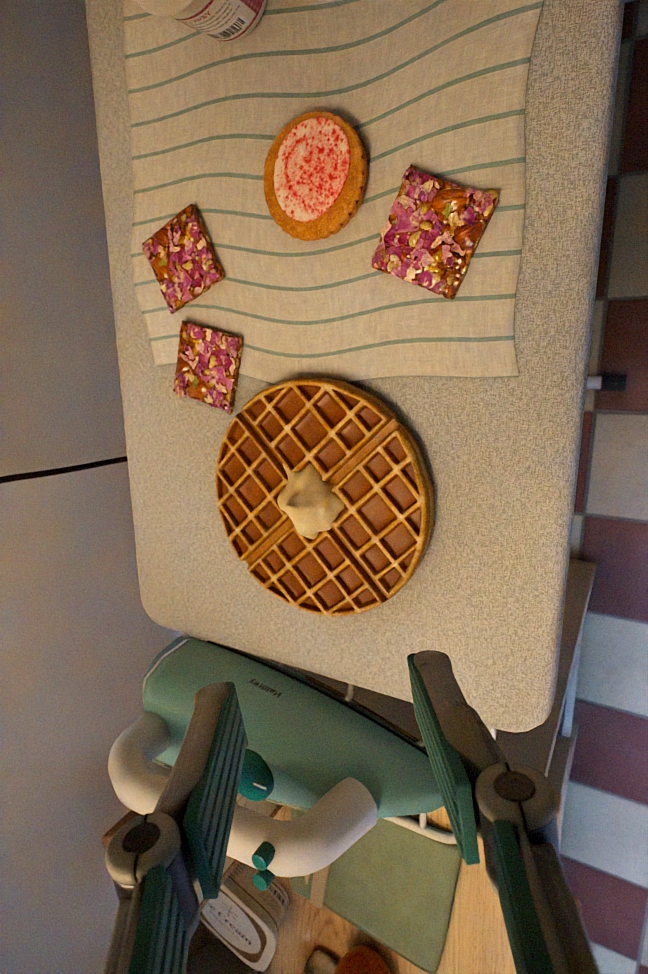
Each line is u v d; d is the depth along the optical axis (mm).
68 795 625
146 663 708
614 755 1236
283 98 379
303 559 438
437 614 405
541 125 310
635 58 966
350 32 349
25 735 570
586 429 1126
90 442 600
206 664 511
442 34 324
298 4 361
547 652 373
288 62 372
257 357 432
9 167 496
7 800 560
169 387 485
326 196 363
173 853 131
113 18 434
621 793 1246
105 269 593
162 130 431
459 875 612
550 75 303
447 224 337
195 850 139
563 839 1337
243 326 433
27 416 535
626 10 958
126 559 661
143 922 115
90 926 674
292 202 375
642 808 1230
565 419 337
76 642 612
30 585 557
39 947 613
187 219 427
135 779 431
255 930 711
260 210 405
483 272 340
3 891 568
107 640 649
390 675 436
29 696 569
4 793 557
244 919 717
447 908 617
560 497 348
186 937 131
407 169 341
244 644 506
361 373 393
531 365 339
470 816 136
